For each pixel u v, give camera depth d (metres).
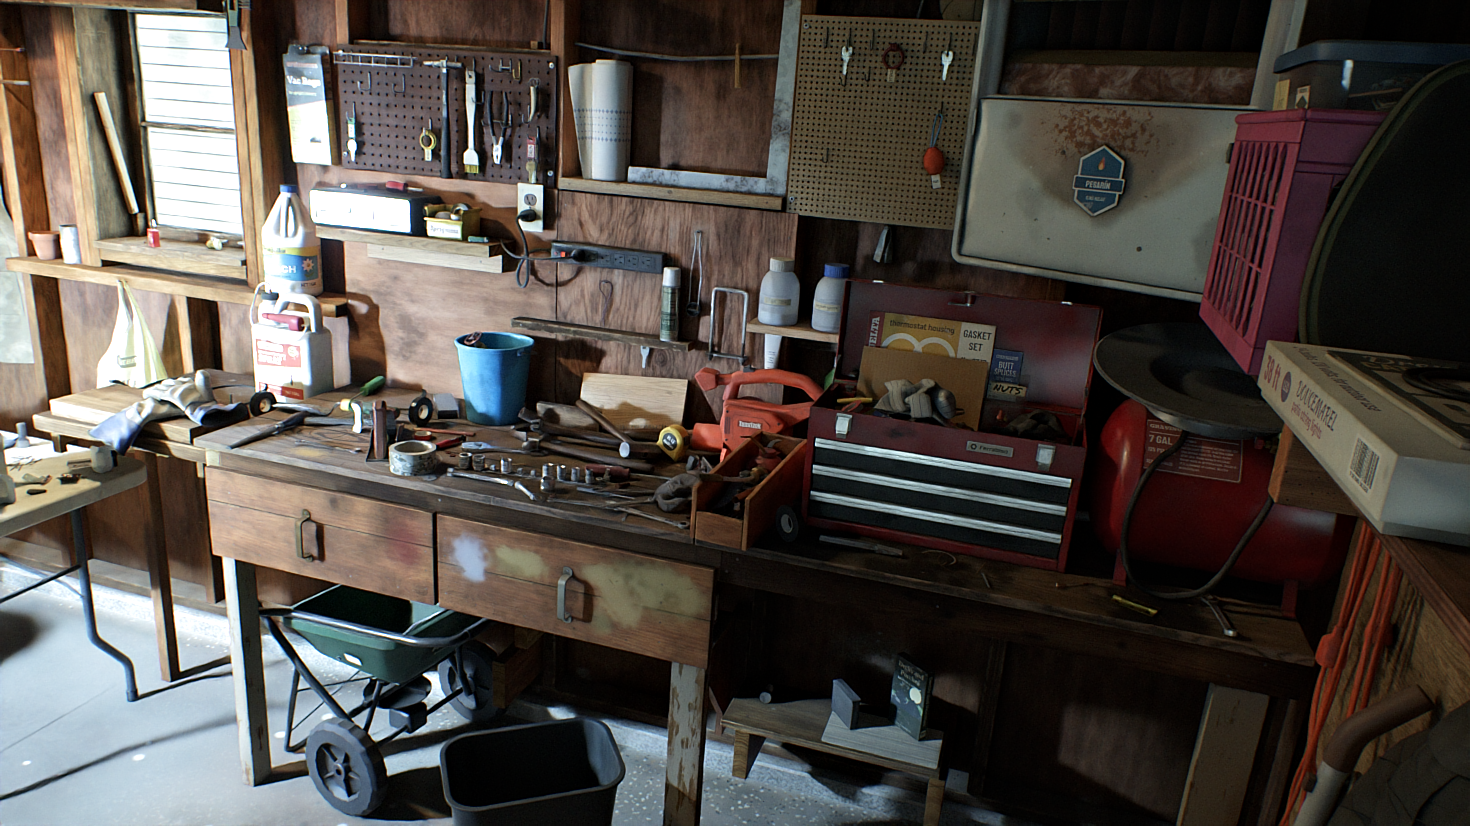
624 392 2.518
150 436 2.383
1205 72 1.520
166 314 3.087
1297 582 1.787
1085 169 1.648
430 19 2.559
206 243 2.933
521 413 2.474
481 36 2.528
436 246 2.464
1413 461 0.614
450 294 2.640
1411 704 1.210
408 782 2.608
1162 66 1.561
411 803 2.533
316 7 2.650
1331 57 1.023
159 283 2.883
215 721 2.801
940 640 2.572
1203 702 2.403
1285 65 1.169
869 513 1.987
